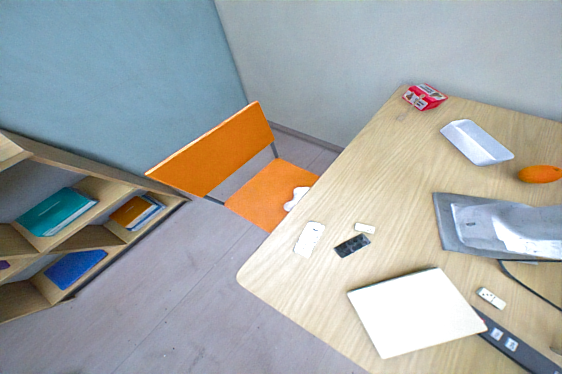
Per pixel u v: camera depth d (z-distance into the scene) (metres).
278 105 1.196
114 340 0.835
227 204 0.721
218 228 1.096
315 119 1.142
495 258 0.357
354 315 0.314
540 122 0.547
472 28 0.470
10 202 0.650
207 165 0.489
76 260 0.919
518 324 0.304
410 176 0.458
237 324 0.856
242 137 0.529
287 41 0.751
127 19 0.588
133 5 0.578
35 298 0.823
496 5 0.419
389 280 0.326
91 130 0.707
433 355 0.286
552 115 0.553
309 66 0.810
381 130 0.543
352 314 0.315
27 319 0.882
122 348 0.820
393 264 0.355
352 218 0.404
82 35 0.537
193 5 0.701
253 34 0.799
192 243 1.054
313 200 0.429
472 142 0.460
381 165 0.477
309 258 0.363
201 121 1.115
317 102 0.994
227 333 0.840
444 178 0.453
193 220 1.125
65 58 0.541
